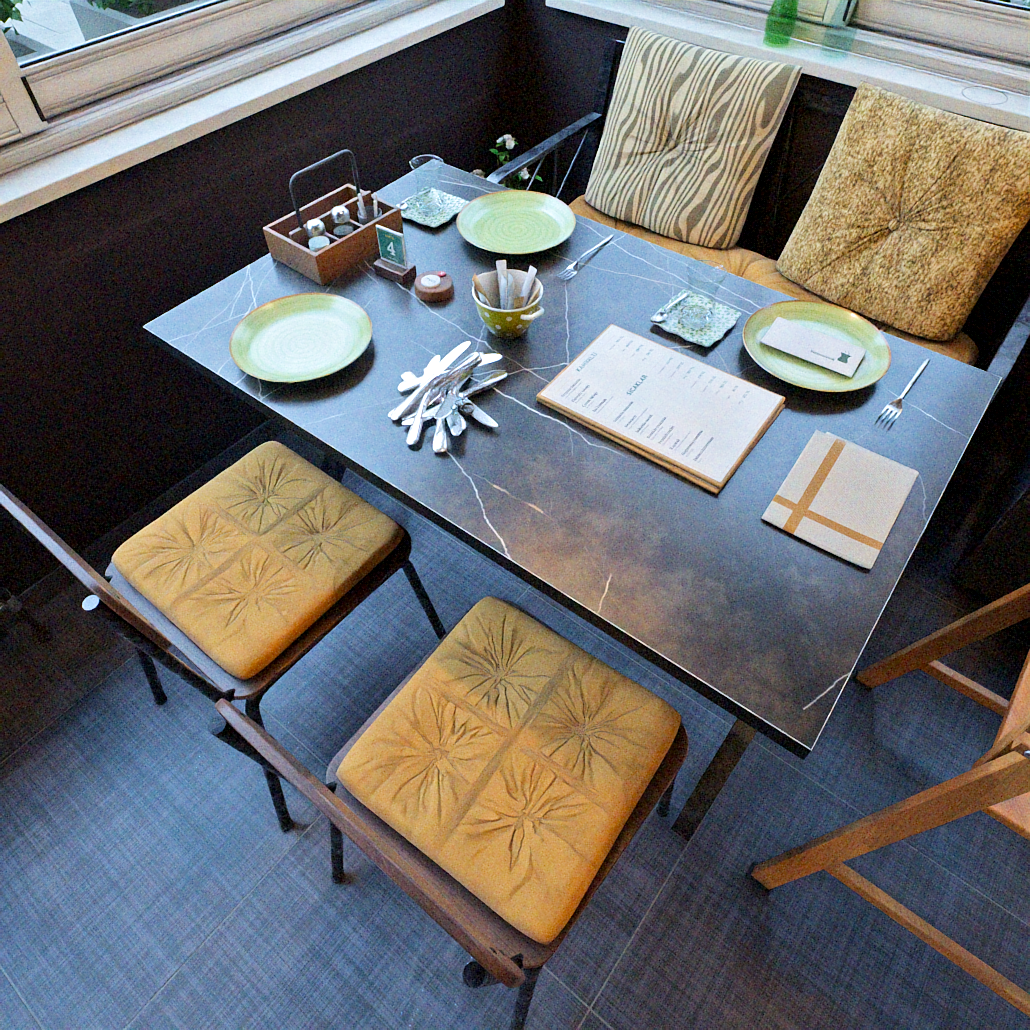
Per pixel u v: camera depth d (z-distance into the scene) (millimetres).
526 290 1178
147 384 1666
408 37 1725
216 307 1250
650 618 862
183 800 1446
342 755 1051
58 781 1471
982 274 1484
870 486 983
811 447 1029
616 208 1850
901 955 1275
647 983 1251
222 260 1662
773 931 1299
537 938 883
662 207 1779
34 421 1497
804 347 1149
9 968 1268
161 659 936
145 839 1400
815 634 847
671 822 1417
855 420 1071
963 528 1867
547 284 1290
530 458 1025
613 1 1852
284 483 1329
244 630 1131
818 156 1755
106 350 1546
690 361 1134
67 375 1505
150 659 1461
